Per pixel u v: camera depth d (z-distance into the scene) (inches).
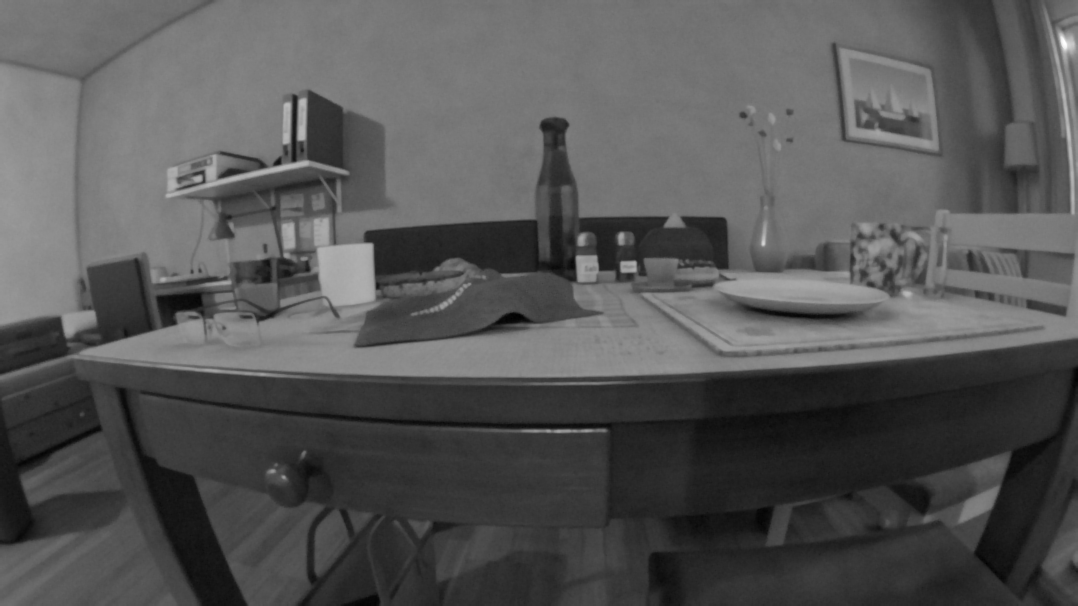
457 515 9.70
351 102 66.13
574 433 9.08
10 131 47.64
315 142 58.27
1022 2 37.28
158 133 69.51
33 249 60.86
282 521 41.06
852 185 62.21
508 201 67.42
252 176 56.57
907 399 8.96
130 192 72.57
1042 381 8.43
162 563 12.22
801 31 58.14
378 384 8.98
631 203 66.08
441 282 23.63
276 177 60.37
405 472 9.59
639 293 21.86
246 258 72.62
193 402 9.99
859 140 60.09
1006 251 60.25
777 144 31.42
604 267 62.89
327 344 12.23
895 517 18.75
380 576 21.67
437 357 10.61
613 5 60.38
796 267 62.04
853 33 56.94
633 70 62.25
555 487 9.35
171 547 11.90
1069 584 12.44
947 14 52.79
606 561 37.31
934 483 16.66
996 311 12.58
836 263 54.19
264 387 9.29
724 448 9.53
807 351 9.46
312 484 9.95
